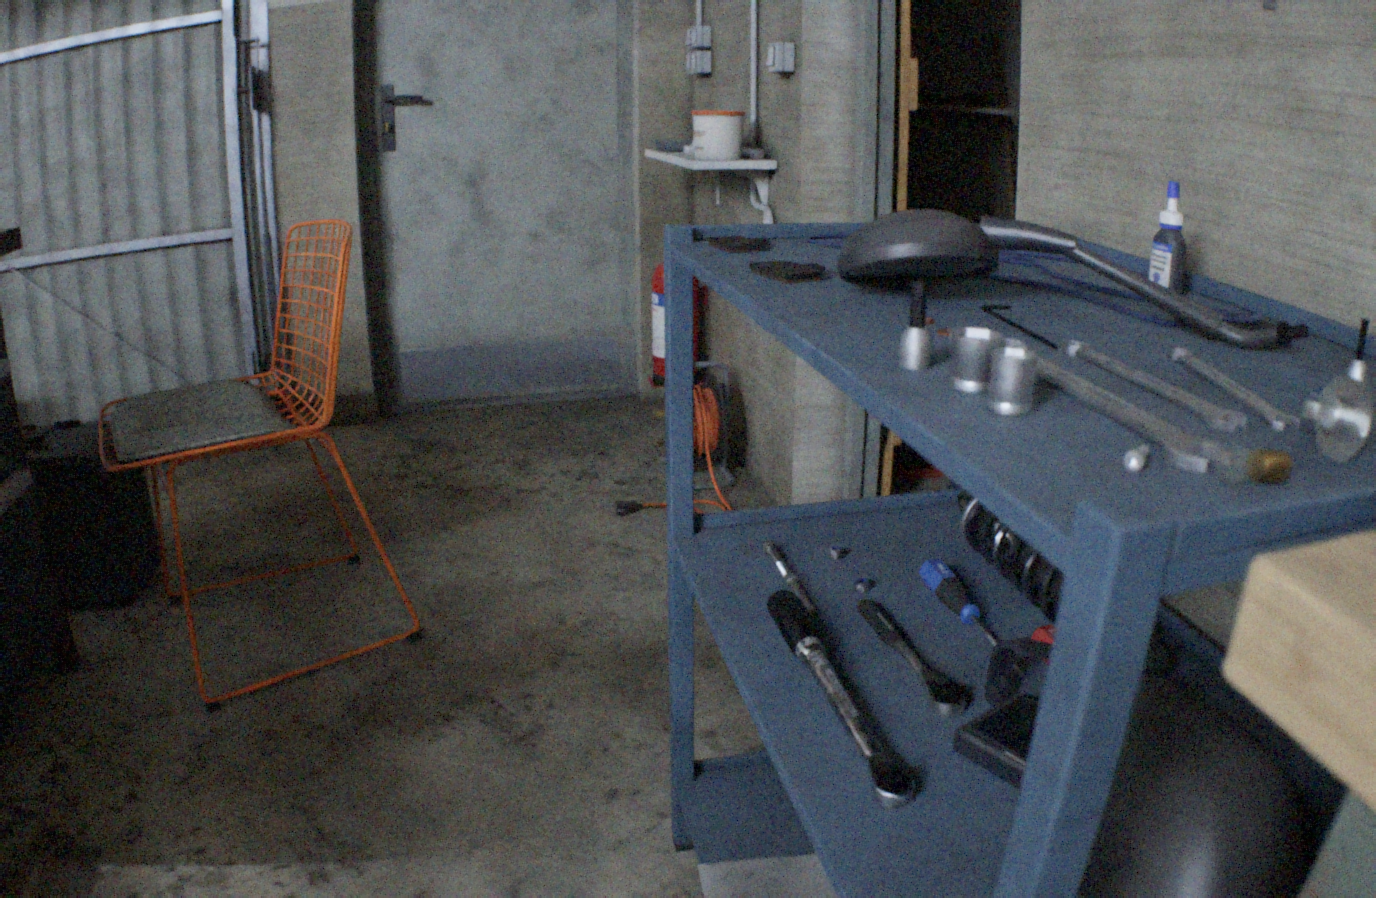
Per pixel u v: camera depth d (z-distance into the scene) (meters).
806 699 0.822
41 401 2.782
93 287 2.721
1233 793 0.509
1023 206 1.193
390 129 2.928
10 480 1.404
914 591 1.003
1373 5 0.579
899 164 2.071
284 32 2.605
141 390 2.876
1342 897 0.236
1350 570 0.218
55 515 1.774
